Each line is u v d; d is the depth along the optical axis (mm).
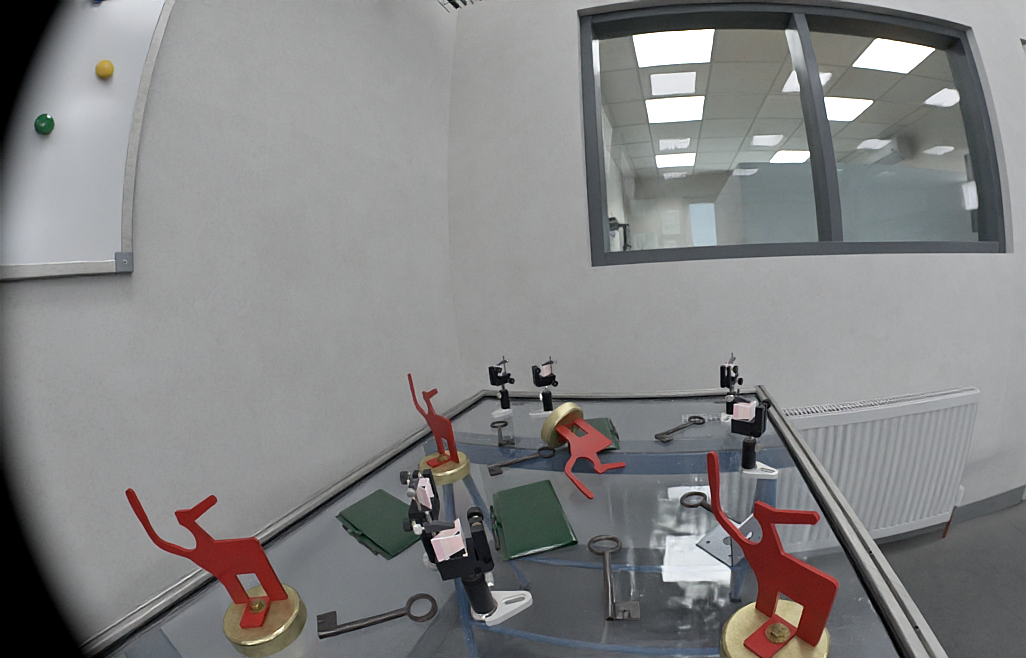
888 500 947
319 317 631
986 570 714
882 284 979
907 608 213
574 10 1018
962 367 953
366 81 712
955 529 969
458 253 1164
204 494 312
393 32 769
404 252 934
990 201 932
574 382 1150
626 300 1100
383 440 790
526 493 521
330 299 665
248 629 161
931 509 920
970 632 532
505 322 1163
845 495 964
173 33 217
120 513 165
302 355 578
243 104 395
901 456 926
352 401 706
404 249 934
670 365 1101
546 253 1119
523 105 1080
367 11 649
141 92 196
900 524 943
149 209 257
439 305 1103
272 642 164
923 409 900
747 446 545
